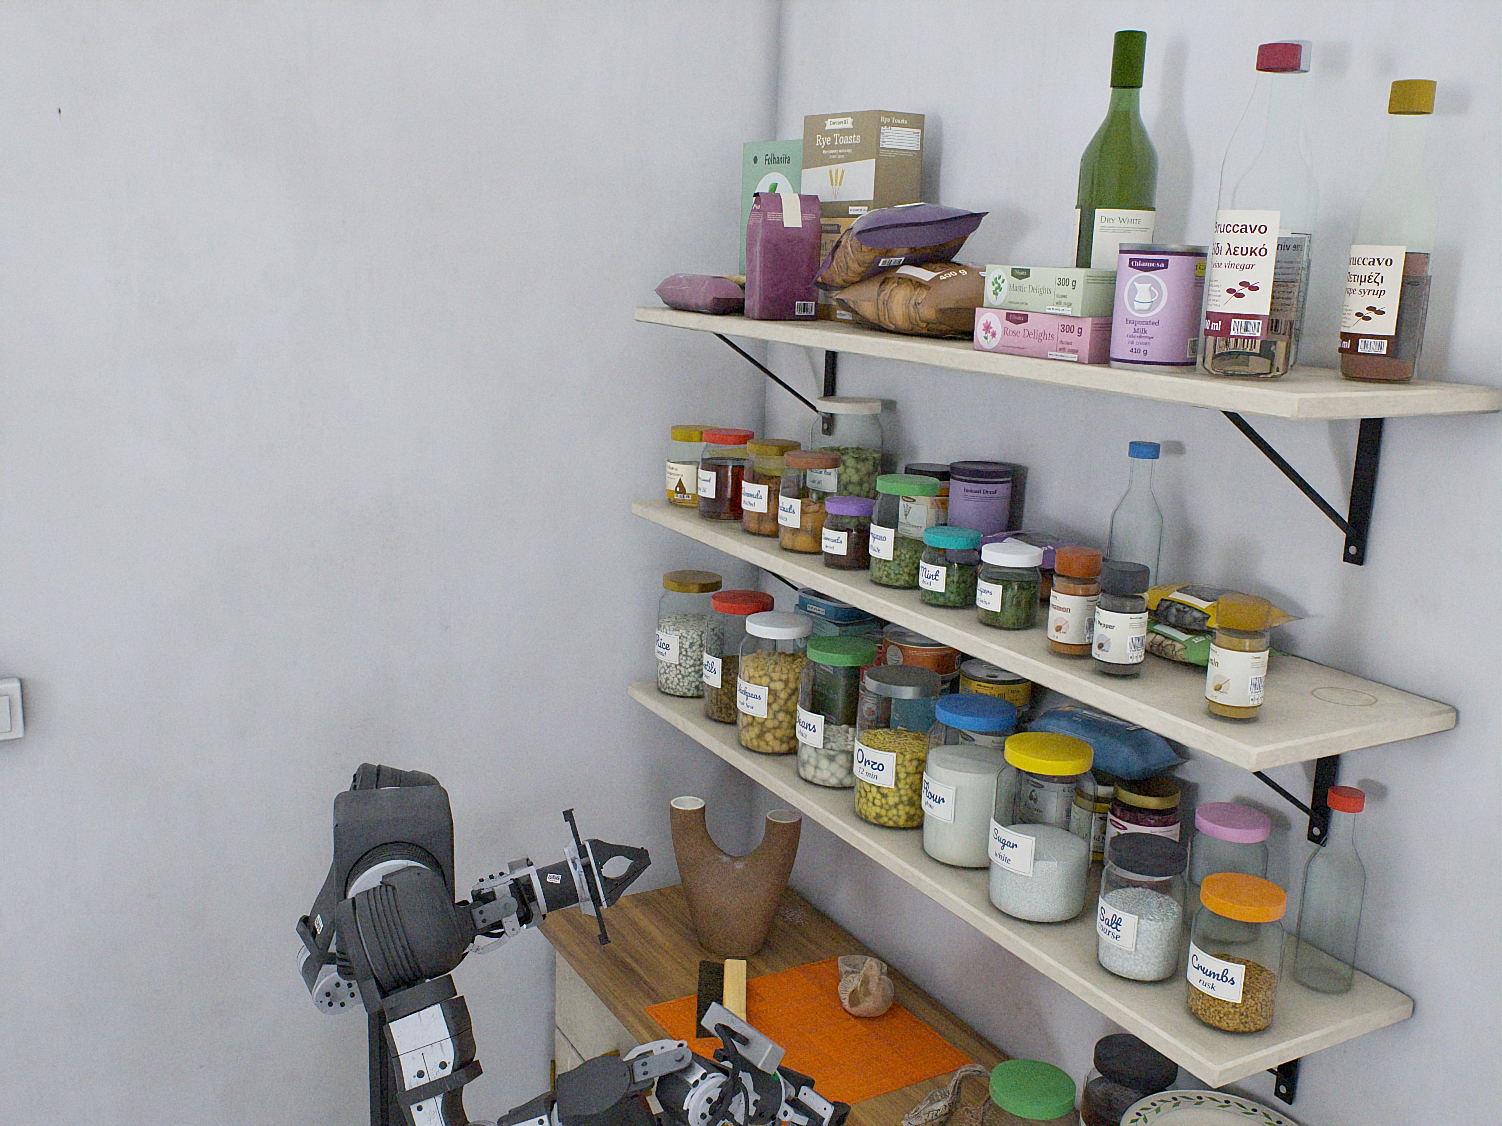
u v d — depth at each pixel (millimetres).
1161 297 1174
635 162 2005
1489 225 1166
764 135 2096
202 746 1872
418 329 1901
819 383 2054
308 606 1904
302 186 1792
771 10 2061
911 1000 1905
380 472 1915
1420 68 1208
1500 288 1162
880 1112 1656
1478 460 1189
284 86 1757
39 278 1668
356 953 1333
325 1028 2040
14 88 1617
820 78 1992
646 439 2102
